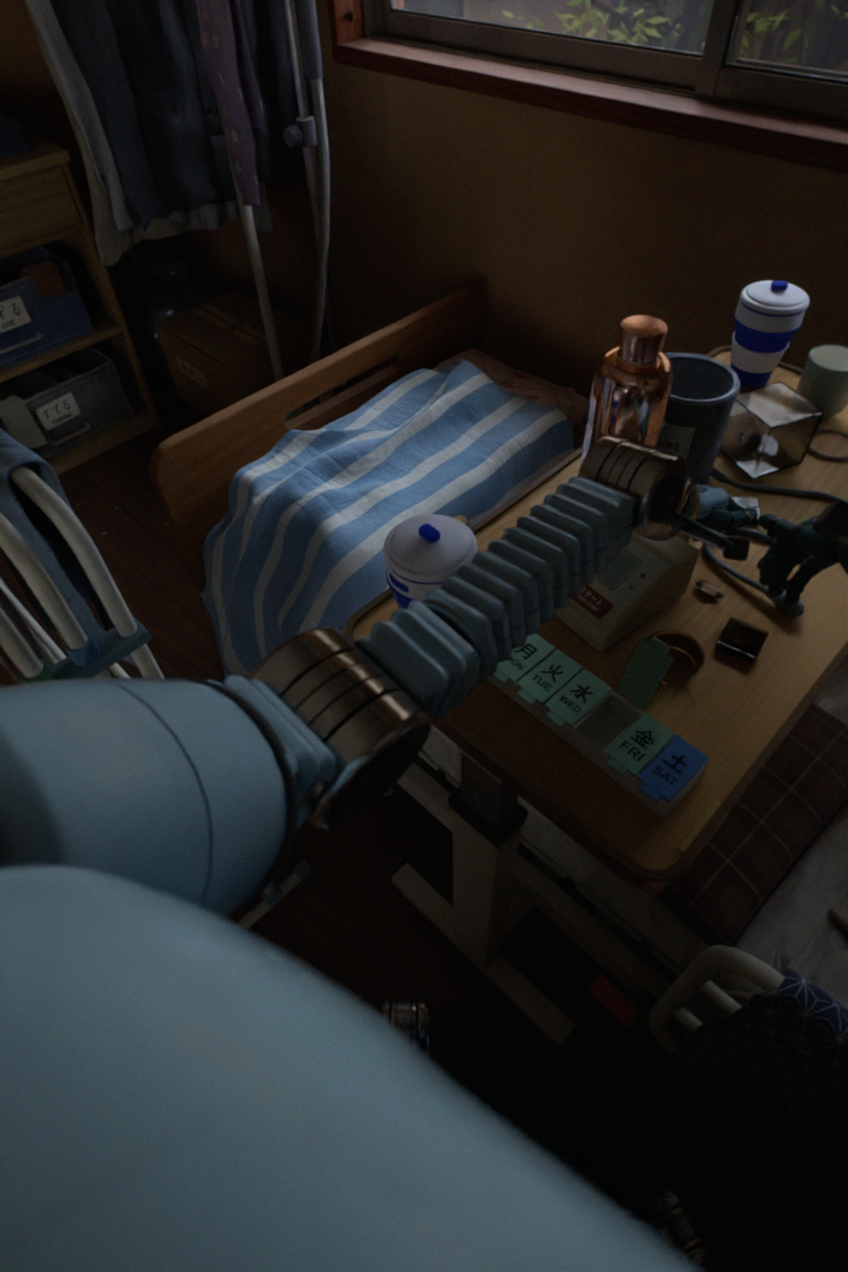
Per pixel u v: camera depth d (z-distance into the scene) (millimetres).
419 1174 100
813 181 1113
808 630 732
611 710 675
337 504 1210
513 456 1324
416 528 662
